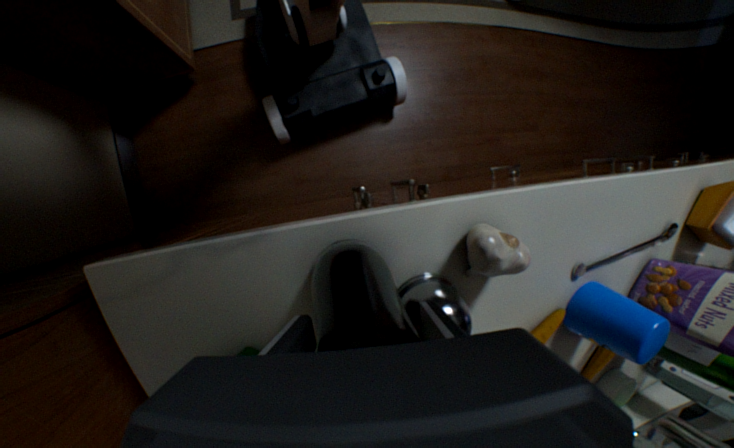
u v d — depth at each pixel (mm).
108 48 508
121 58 570
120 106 847
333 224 230
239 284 232
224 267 226
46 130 517
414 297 228
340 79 826
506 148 1172
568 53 1075
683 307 245
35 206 479
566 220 267
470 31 997
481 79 1065
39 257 476
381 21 943
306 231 228
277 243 227
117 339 228
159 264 216
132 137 915
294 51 796
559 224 267
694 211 302
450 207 242
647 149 1312
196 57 876
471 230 234
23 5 375
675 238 319
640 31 1086
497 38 1019
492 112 1114
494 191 254
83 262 398
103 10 402
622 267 307
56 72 523
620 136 1253
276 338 91
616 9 1033
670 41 1129
